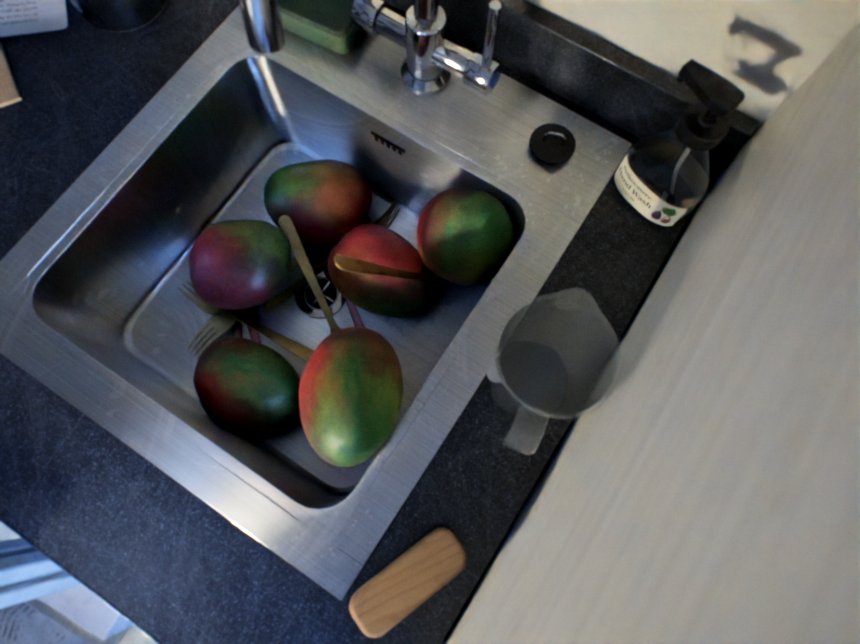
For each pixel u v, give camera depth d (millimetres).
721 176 524
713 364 252
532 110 561
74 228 524
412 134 553
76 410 481
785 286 227
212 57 576
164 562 449
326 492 593
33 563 477
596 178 541
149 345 643
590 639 203
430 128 555
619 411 363
